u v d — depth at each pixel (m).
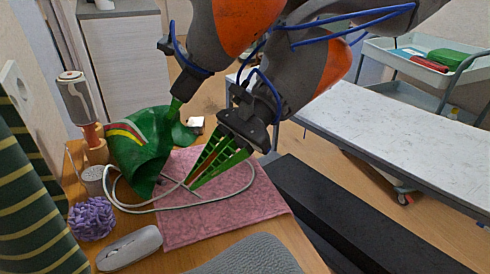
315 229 1.378
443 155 0.906
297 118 1.113
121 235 0.576
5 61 0.566
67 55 1.742
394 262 1.159
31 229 0.301
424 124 1.041
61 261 0.341
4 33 0.604
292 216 0.610
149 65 2.010
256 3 0.453
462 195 0.778
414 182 0.848
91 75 1.867
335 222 1.306
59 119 0.823
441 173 0.843
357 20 0.566
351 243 1.227
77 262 0.359
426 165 0.869
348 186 1.942
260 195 0.651
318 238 1.361
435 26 1.811
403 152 0.918
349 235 1.253
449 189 0.794
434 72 1.415
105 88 1.996
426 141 0.962
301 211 1.410
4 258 0.315
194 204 0.624
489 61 1.586
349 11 0.551
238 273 0.447
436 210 1.788
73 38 1.730
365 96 1.208
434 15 1.807
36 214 0.300
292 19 0.558
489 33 1.603
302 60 0.556
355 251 1.226
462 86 1.738
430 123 1.045
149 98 2.135
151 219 0.606
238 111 0.592
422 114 1.093
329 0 0.542
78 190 0.673
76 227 0.536
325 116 1.088
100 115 2.022
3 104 0.275
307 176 1.539
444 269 1.144
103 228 0.556
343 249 1.279
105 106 2.189
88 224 0.536
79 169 0.729
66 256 0.345
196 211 0.616
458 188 0.797
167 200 0.641
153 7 1.886
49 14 1.617
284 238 0.568
